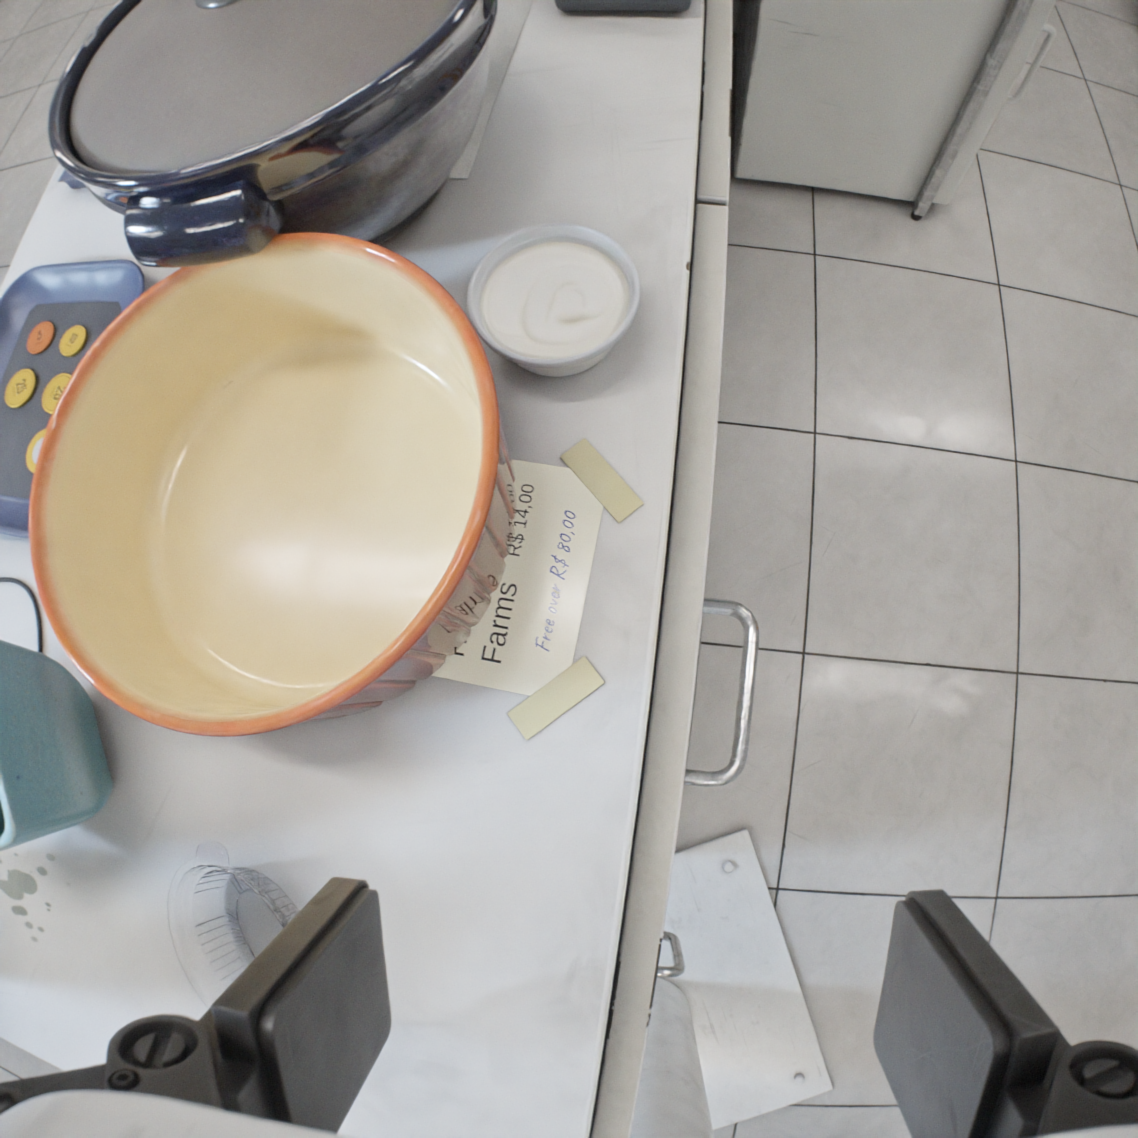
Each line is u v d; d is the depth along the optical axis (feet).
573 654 0.966
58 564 0.818
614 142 1.135
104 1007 0.918
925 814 3.635
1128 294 4.122
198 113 0.732
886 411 4.105
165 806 0.975
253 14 0.725
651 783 0.991
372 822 0.947
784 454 4.107
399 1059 0.876
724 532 4.048
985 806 3.605
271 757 0.977
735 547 4.026
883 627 3.861
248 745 0.983
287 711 0.722
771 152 4.121
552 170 1.132
